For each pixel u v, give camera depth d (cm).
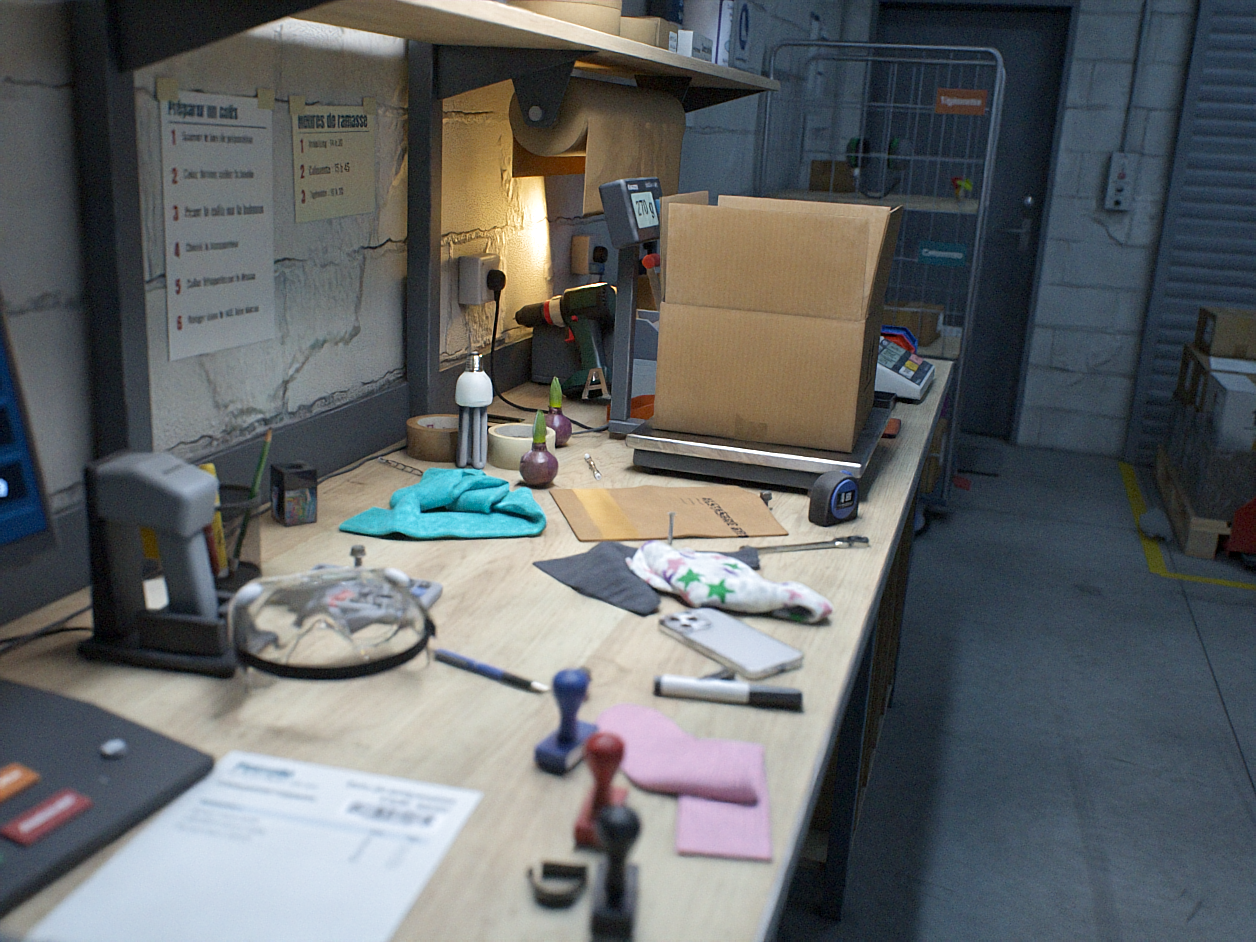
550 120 182.4
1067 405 584.3
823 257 169.5
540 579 137.9
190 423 144.0
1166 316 556.1
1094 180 557.1
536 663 116.5
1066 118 554.4
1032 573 418.2
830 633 127.5
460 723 104.1
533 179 235.5
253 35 145.8
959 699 319.8
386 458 182.7
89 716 95.2
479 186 212.4
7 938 51.8
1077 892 239.3
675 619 125.7
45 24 115.2
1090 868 247.6
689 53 238.4
